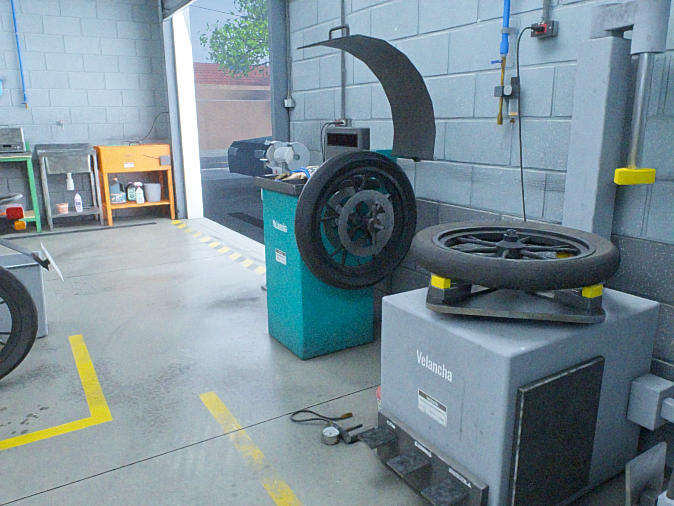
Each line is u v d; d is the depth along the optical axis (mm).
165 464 1844
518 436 1368
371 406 2209
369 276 2461
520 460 1390
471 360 1422
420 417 1654
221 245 5121
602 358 1507
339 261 2624
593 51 1654
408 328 1645
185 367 2577
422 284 2809
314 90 3502
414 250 1599
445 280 1478
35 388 2381
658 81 1658
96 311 3356
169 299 3573
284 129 3855
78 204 6088
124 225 6194
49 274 4193
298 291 2561
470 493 1453
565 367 1450
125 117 6515
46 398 2293
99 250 4972
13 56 5781
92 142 6378
